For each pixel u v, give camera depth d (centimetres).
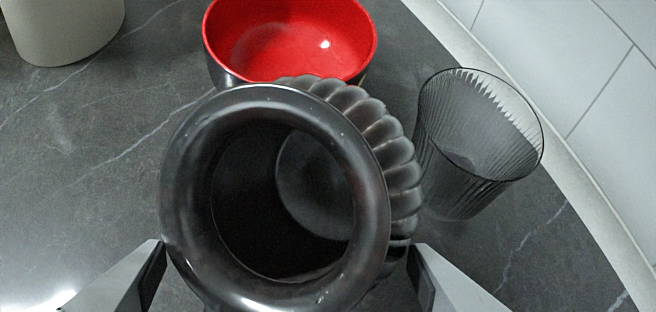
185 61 40.2
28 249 29.1
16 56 38.9
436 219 34.1
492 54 45.1
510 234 34.0
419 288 15.8
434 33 46.0
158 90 38.1
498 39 43.5
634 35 29.1
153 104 37.3
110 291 13.0
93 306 12.0
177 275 29.8
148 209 32.2
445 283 14.2
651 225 32.5
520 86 43.0
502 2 41.1
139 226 31.4
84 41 38.0
